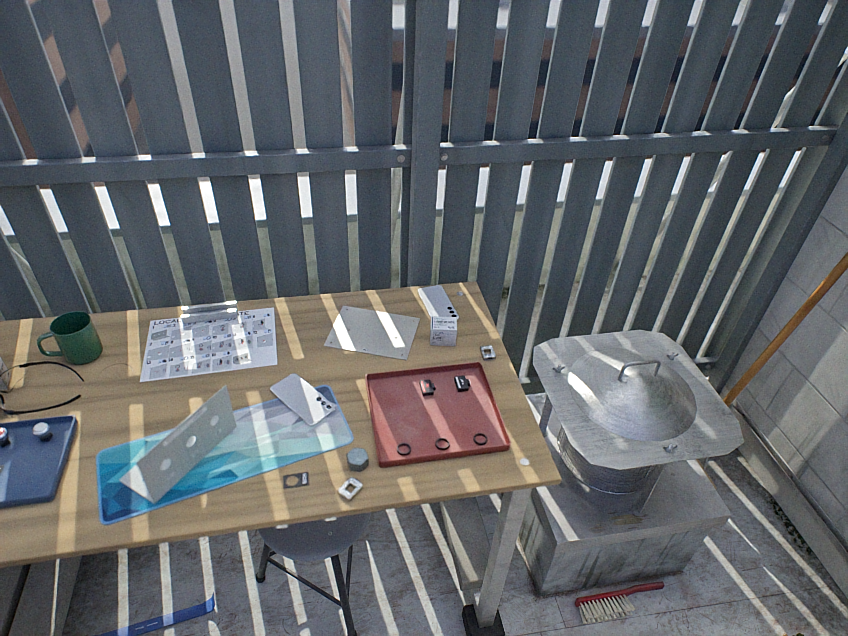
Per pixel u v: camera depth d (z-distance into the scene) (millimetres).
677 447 1460
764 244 1952
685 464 1749
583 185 1665
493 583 1475
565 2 1336
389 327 1469
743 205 1834
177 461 1088
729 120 1618
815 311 1832
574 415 1524
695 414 1542
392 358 1389
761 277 1998
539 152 1537
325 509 1083
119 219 1471
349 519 1485
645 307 2041
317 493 1108
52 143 1325
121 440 1181
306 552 1416
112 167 1354
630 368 1570
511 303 1909
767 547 1934
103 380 1300
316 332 1447
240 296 1690
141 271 1577
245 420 1229
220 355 1373
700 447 1463
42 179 1342
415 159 1421
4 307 1570
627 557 1718
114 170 1359
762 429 2102
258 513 1072
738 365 2192
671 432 1486
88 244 1498
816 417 1866
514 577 1821
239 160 1399
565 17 1357
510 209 1671
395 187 1943
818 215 1788
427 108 1341
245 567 1811
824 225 1771
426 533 1920
